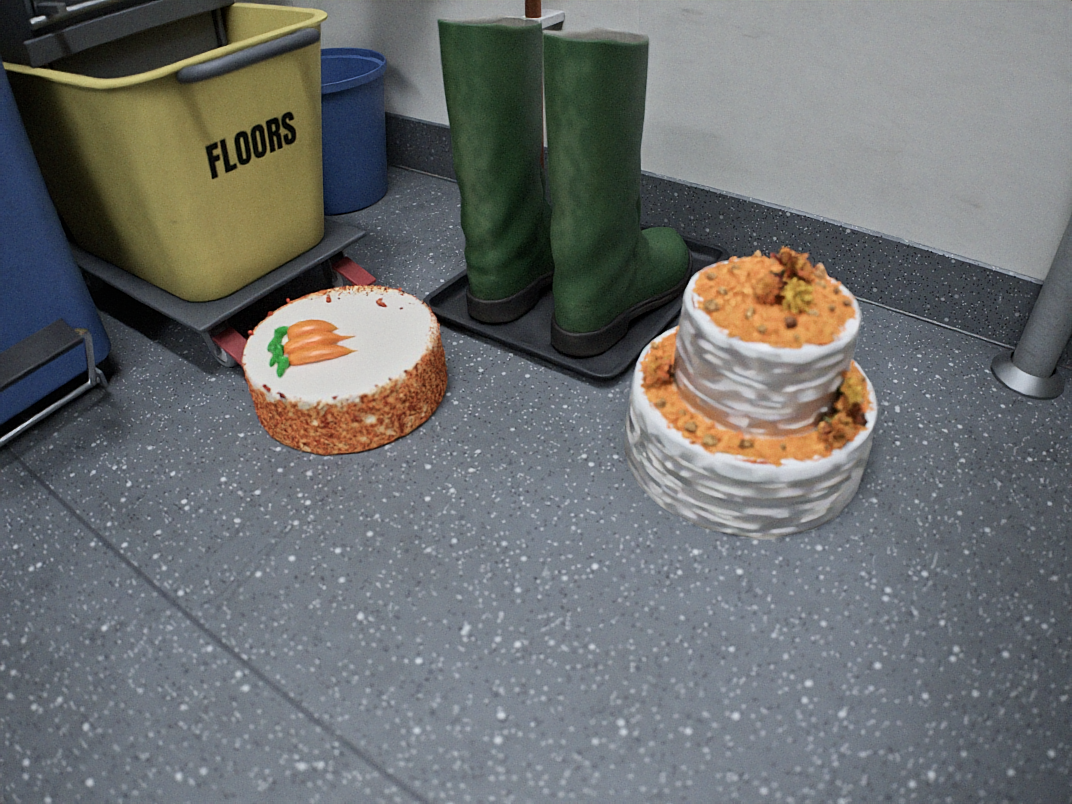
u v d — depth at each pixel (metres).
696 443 0.633
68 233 1.009
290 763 0.503
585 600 0.613
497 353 0.879
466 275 0.983
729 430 0.637
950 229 0.847
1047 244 0.789
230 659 0.568
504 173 0.800
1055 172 0.743
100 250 0.899
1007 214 0.798
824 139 0.877
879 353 0.868
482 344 0.894
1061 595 0.594
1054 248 0.786
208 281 0.806
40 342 0.669
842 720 0.522
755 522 0.649
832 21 0.795
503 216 0.829
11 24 0.700
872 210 0.891
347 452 0.748
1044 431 0.756
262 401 0.737
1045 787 0.466
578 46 0.635
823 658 0.563
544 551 0.653
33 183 0.676
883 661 0.558
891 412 0.786
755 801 0.478
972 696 0.529
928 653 0.561
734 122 0.932
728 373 0.607
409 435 0.772
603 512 0.687
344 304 0.834
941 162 0.812
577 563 0.642
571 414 0.794
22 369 0.642
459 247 1.081
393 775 0.498
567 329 0.846
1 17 0.707
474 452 0.751
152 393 0.832
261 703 0.539
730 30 0.867
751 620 0.593
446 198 1.211
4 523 0.675
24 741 0.501
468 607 0.609
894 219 0.881
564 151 0.707
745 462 0.617
